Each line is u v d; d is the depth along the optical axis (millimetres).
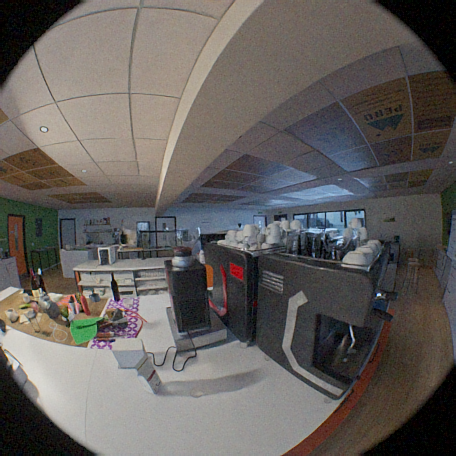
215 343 761
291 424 176
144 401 266
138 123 965
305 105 827
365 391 392
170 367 522
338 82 512
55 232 3866
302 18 88
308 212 7298
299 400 291
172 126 1047
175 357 603
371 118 716
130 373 404
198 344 703
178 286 700
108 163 1560
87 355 383
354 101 625
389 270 1334
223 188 3687
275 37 171
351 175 2234
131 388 313
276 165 2171
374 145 1094
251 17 116
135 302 1181
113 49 243
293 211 8190
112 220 5599
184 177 1391
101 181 2166
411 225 2793
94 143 1028
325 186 3267
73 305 691
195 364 571
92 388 198
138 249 4363
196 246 6859
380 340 943
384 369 491
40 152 665
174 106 862
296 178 2794
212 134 697
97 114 677
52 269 3096
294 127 1159
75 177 1678
